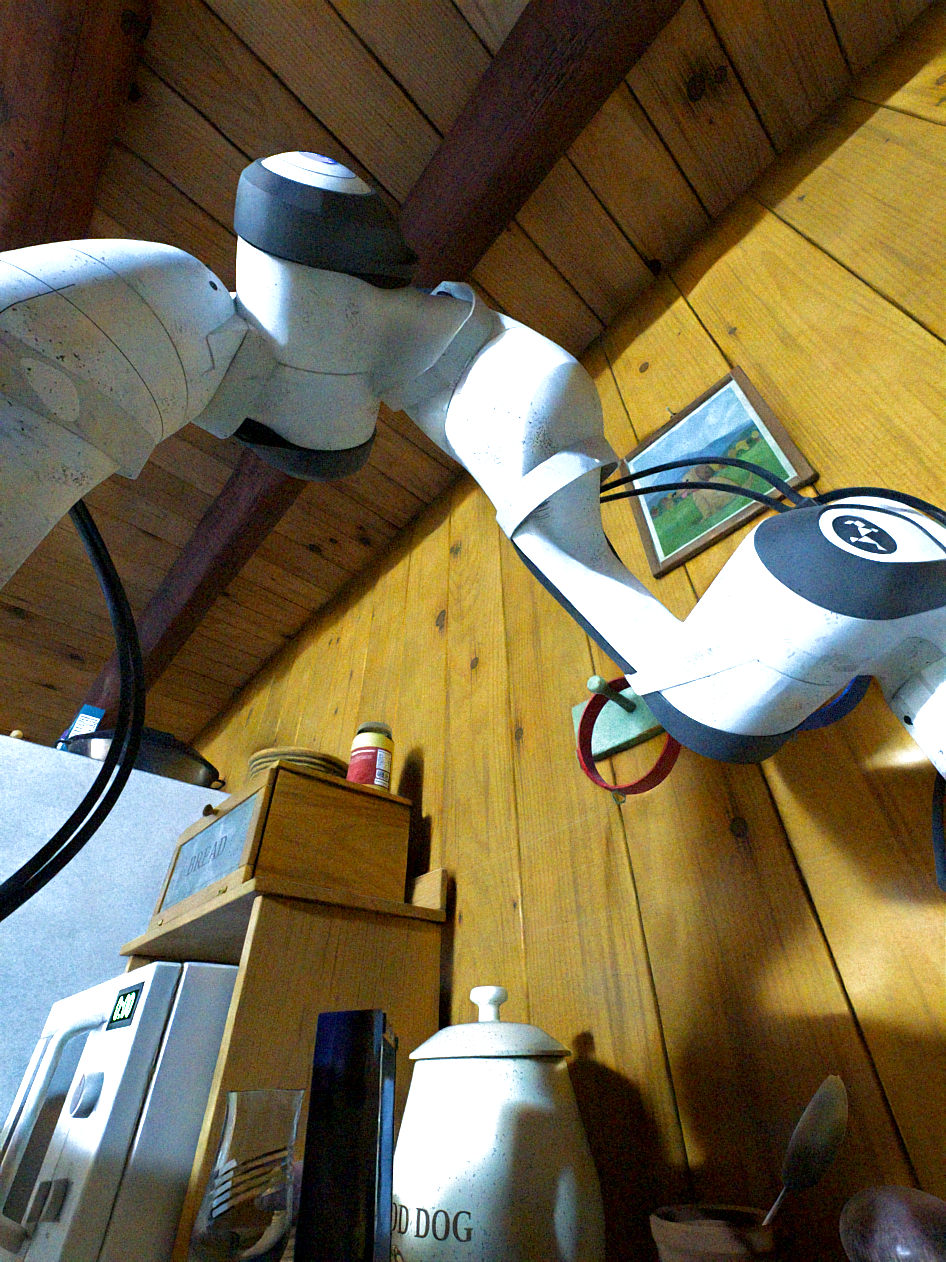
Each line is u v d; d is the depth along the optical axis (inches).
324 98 38.54
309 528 68.46
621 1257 19.51
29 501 10.49
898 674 12.14
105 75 34.08
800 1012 18.61
